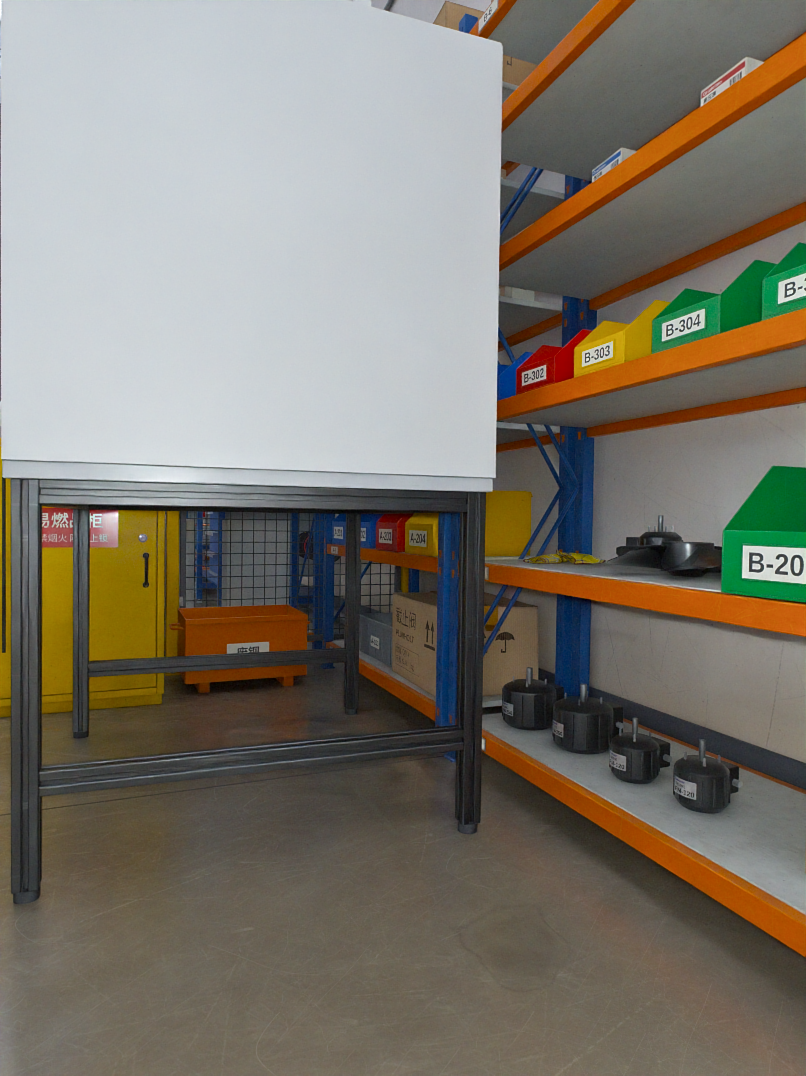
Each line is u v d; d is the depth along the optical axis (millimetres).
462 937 1081
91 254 1149
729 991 964
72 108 1133
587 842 1408
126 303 1169
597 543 2055
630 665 1922
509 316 2168
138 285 1175
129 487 1194
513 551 2128
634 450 1910
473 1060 835
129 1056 834
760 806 1307
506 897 1198
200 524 5262
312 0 1262
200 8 1196
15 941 1055
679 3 1304
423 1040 866
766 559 985
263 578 3318
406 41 1325
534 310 2103
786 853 1121
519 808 1571
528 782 1729
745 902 1010
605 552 2021
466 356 1387
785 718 1478
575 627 2041
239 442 1240
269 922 1114
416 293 1346
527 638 2151
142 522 2350
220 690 2608
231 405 1233
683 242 1580
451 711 1883
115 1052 839
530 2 1677
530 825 1484
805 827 1219
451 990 959
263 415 1253
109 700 2345
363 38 1296
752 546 1006
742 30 1373
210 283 1215
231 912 1141
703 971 1007
